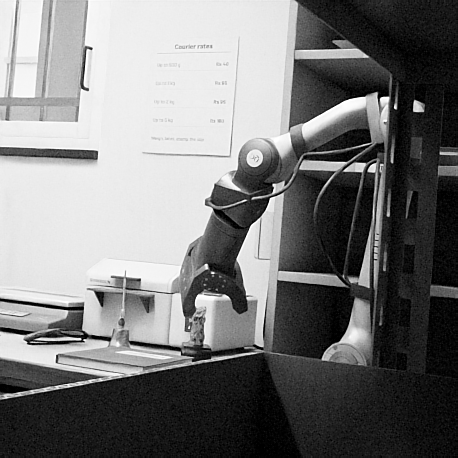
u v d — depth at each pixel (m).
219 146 2.191
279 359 0.493
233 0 2.210
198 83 2.231
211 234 1.611
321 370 0.482
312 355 1.910
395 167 0.949
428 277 0.927
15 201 2.460
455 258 1.907
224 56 2.204
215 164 2.197
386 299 0.943
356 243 2.005
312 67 1.801
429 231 0.930
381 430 0.466
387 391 0.466
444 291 1.580
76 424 0.331
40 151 2.415
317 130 1.498
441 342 1.906
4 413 0.293
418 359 0.925
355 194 2.015
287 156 1.526
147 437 0.381
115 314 1.966
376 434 0.467
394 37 0.891
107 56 2.363
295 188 1.780
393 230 0.947
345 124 1.480
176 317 1.898
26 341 1.791
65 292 2.364
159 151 2.265
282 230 1.732
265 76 2.156
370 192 2.000
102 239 2.325
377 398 0.468
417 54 0.946
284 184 1.731
